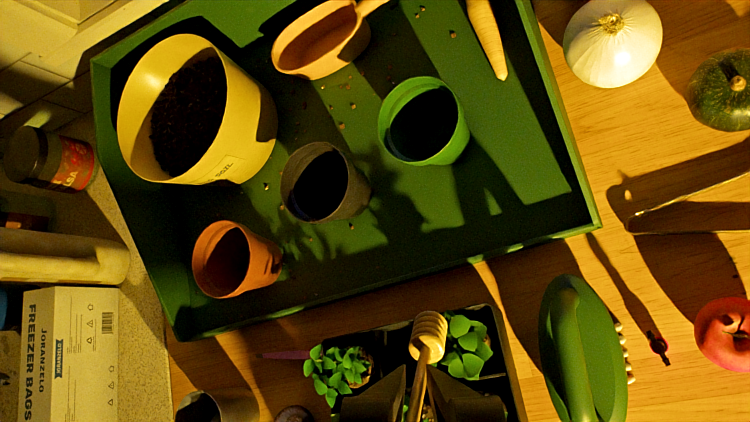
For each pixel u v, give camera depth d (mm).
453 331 508
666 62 548
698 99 493
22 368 767
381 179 666
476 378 507
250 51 793
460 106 553
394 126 606
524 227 581
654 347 473
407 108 611
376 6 653
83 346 782
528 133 594
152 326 806
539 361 560
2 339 961
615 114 562
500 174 601
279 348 702
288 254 711
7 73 802
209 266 690
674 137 535
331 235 686
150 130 759
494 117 614
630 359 524
